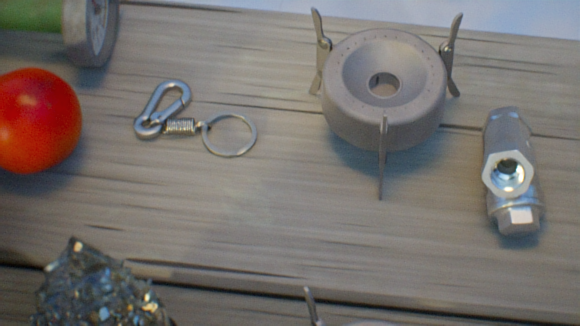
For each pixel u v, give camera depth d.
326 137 0.835
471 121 0.844
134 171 0.818
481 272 0.783
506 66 0.869
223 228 0.797
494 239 0.796
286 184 0.815
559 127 0.843
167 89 0.851
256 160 0.825
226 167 0.821
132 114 0.843
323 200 0.809
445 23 0.995
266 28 0.884
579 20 0.999
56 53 0.869
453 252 0.790
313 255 0.787
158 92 0.846
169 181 0.815
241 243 0.791
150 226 0.796
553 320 0.769
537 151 0.832
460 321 0.764
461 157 0.829
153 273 0.780
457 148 0.832
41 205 0.803
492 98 0.855
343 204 0.808
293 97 0.852
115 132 0.835
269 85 0.857
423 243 0.793
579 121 0.846
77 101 0.802
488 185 0.769
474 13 1.001
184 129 0.828
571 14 1.002
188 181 0.815
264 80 0.859
